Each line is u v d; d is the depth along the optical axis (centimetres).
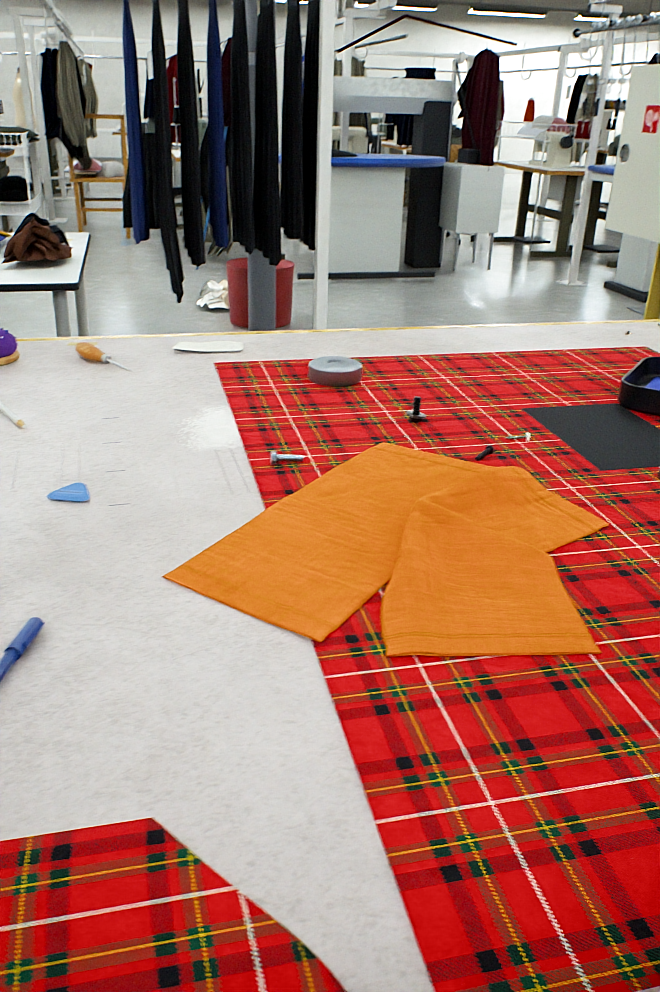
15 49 1446.9
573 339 138.5
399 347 130.8
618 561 70.0
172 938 37.4
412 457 88.9
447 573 65.9
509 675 55.5
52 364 117.2
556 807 45.1
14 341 117.4
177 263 354.2
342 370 110.5
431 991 35.7
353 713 51.6
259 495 80.1
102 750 48.2
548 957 37.1
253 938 37.5
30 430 93.9
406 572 64.1
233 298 492.2
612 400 109.2
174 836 42.8
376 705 52.3
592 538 73.7
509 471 81.7
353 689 53.7
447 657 57.1
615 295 615.2
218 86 331.1
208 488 81.2
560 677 55.5
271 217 356.2
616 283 632.3
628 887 40.6
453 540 68.8
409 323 517.2
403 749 48.8
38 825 43.2
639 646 58.9
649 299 366.8
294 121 344.8
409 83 632.5
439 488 81.9
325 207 339.3
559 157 747.1
